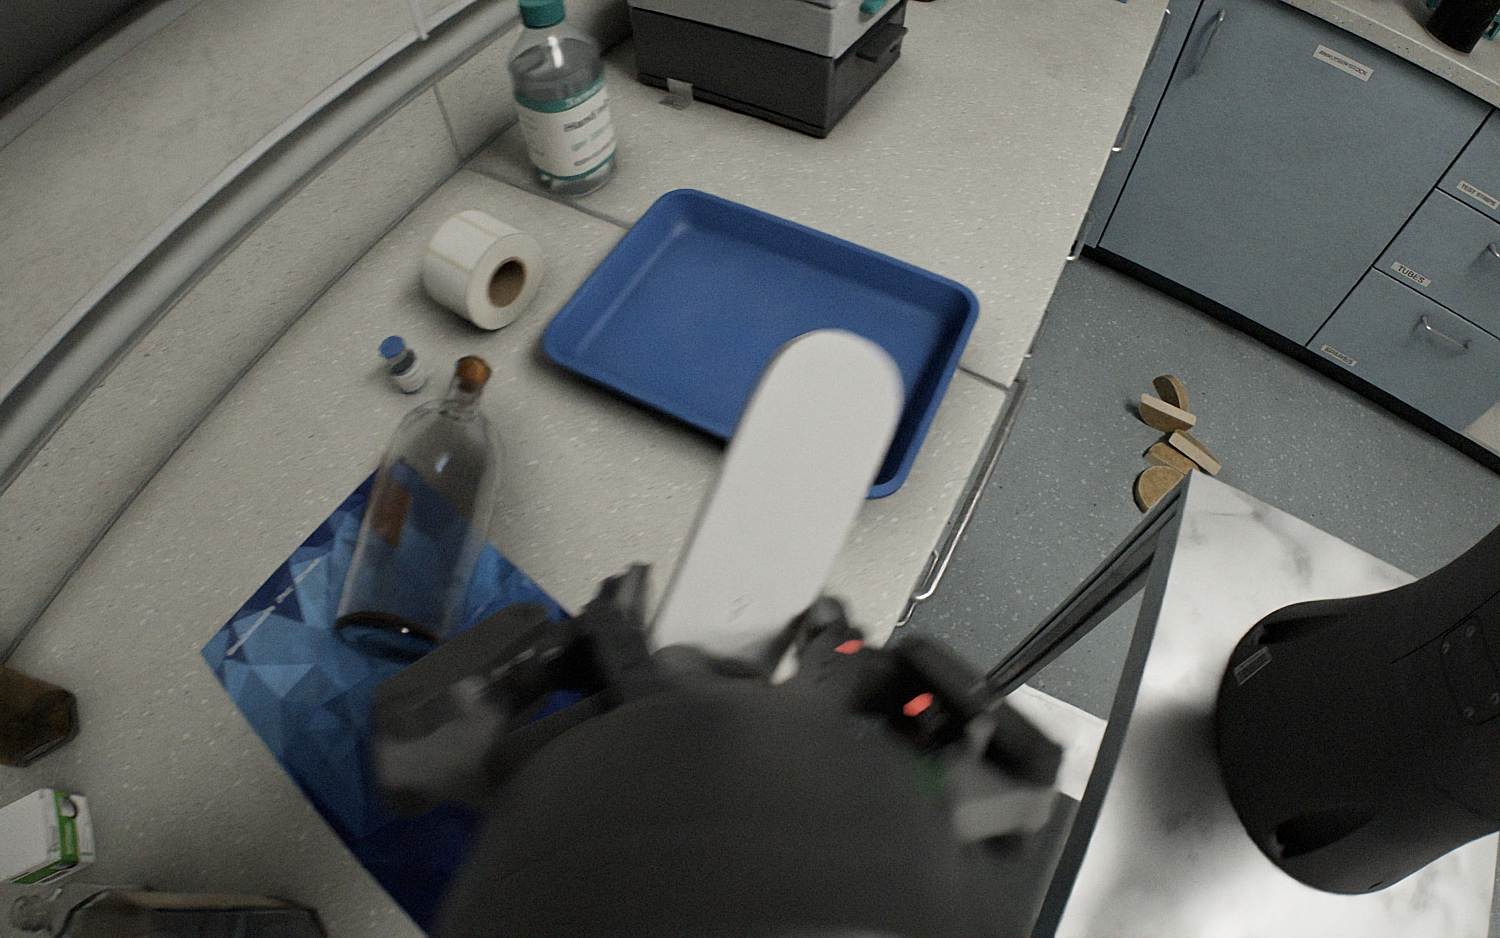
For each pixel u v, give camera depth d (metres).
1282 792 0.429
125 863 0.373
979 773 0.136
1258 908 0.429
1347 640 0.414
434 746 0.124
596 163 0.651
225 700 0.435
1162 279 1.798
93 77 0.340
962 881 0.073
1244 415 1.631
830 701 0.131
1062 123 0.744
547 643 0.170
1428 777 0.328
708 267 0.620
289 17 0.441
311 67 0.479
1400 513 1.490
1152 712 0.507
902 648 0.176
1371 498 1.512
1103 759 0.522
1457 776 0.309
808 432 0.184
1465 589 0.308
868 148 0.710
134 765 0.407
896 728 0.175
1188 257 1.621
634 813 0.070
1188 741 0.495
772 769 0.078
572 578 0.485
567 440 0.539
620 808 0.071
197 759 0.413
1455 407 1.434
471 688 0.133
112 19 0.354
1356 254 1.347
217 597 0.472
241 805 0.400
